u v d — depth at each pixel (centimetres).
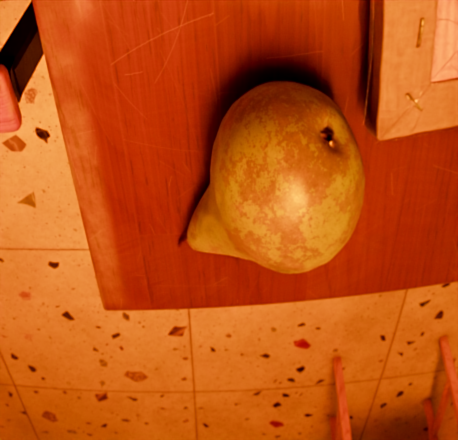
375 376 158.0
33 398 184.7
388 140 23.6
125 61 23.5
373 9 19.6
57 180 132.5
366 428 174.3
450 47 18.9
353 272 27.8
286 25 21.7
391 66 19.5
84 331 160.5
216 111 24.1
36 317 160.2
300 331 149.7
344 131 19.7
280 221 18.9
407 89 19.9
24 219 140.5
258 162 19.2
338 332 148.5
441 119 20.3
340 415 141.3
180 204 26.9
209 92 23.7
